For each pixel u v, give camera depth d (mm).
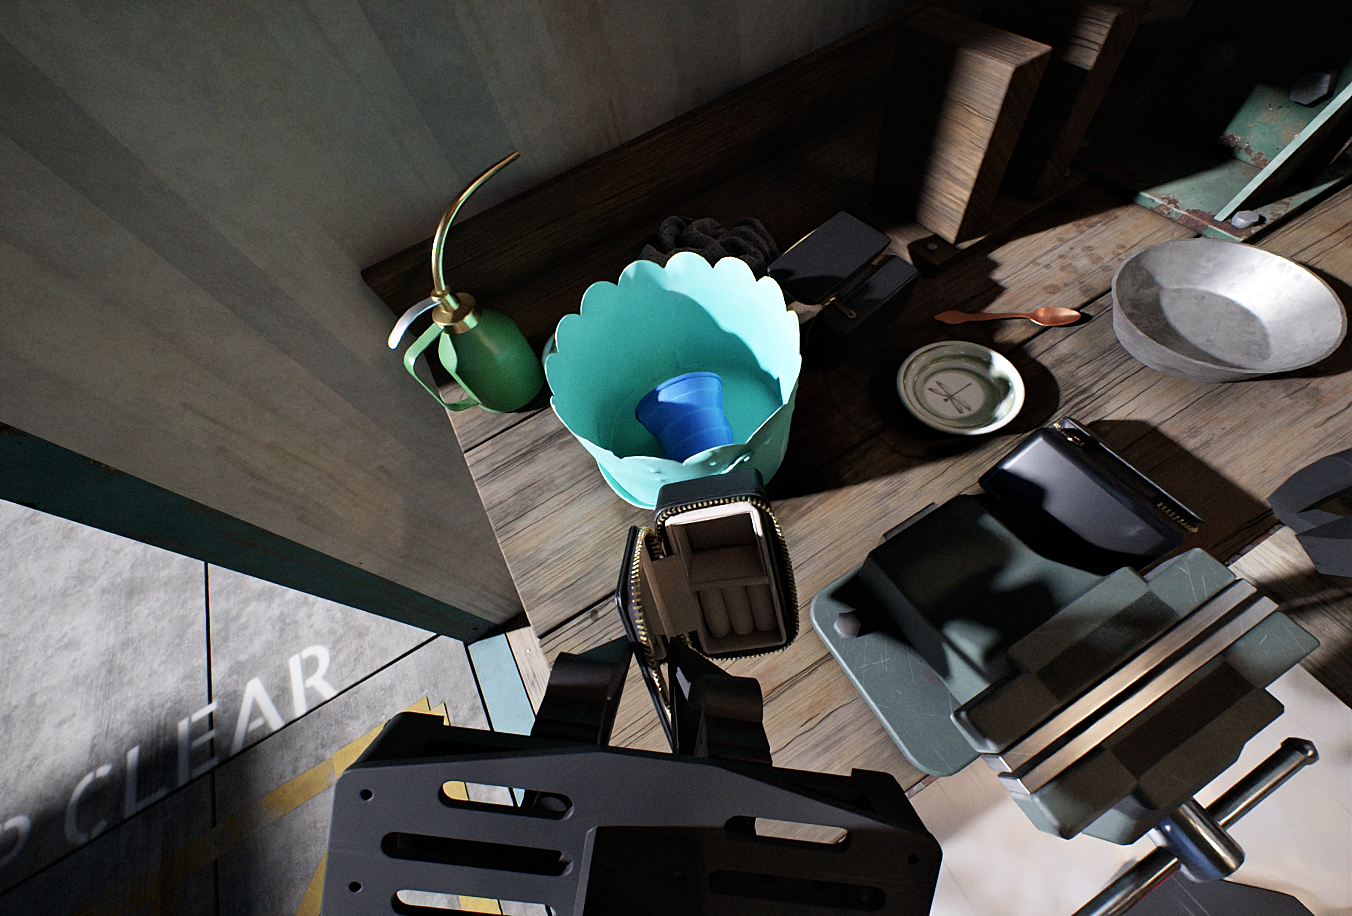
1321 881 346
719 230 572
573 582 415
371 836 122
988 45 392
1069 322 450
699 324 463
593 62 527
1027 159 498
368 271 526
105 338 493
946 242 510
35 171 402
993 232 507
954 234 496
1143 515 305
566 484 463
